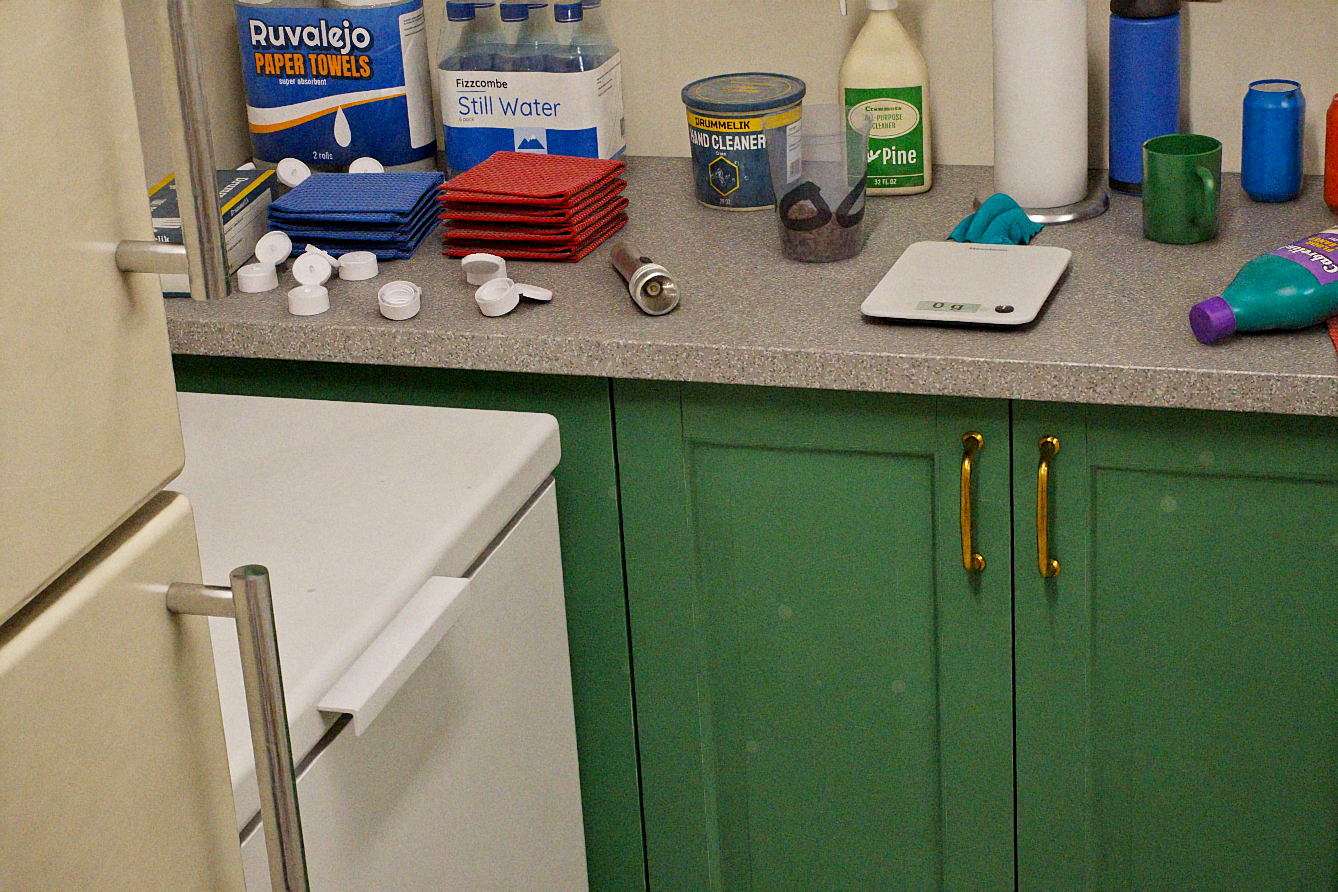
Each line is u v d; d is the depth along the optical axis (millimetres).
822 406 2542
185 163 1365
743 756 2724
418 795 2258
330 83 3032
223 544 2288
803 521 2597
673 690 2716
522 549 2468
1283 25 2850
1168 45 2800
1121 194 2872
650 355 2531
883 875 2728
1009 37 2747
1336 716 2514
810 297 2617
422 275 2756
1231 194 2849
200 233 1379
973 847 2681
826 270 2692
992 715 2616
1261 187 2801
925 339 2486
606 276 2717
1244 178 2817
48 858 1374
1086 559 2522
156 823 1486
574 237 2755
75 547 1381
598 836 2815
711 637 2687
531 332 2571
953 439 2514
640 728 2746
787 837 2745
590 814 2807
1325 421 2398
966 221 2743
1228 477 2455
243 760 1931
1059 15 2724
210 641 1538
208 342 2675
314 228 2822
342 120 3044
